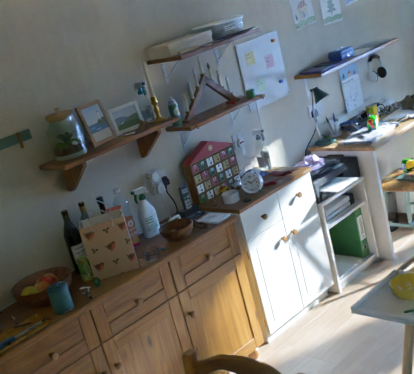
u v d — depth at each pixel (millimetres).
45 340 2762
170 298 3210
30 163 3151
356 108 4869
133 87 3532
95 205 3401
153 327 3147
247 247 3586
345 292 4124
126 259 3089
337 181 4064
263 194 3648
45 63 3184
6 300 3095
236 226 3581
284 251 3780
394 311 2301
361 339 3599
